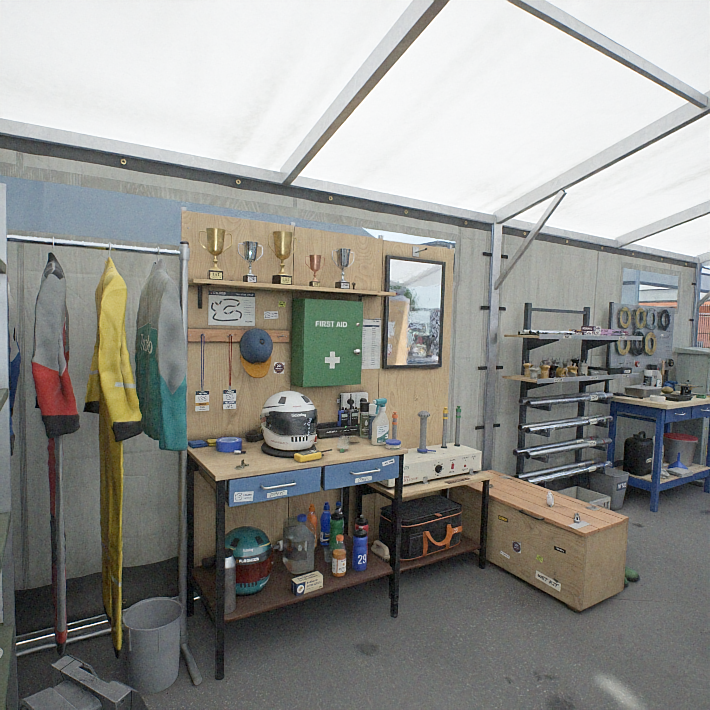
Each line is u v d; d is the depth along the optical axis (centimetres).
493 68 203.5
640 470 412.2
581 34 181.9
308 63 191.3
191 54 178.9
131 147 224.3
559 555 259.7
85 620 227.8
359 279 285.7
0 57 171.0
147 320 203.0
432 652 219.6
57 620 173.9
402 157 265.4
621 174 310.8
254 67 189.4
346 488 284.8
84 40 167.3
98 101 198.7
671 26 187.4
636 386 436.7
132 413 175.5
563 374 351.3
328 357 261.0
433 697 192.6
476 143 257.3
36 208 420.5
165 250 201.4
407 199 308.5
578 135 261.1
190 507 237.9
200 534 246.5
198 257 236.8
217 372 245.6
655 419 401.5
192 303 236.9
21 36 163.0
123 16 159.4
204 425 243.9
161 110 208.3
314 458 216.3
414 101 220.0
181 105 206.3
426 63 198.0
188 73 187.9
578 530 248.7
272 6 162.6
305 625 237.0
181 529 212.1
